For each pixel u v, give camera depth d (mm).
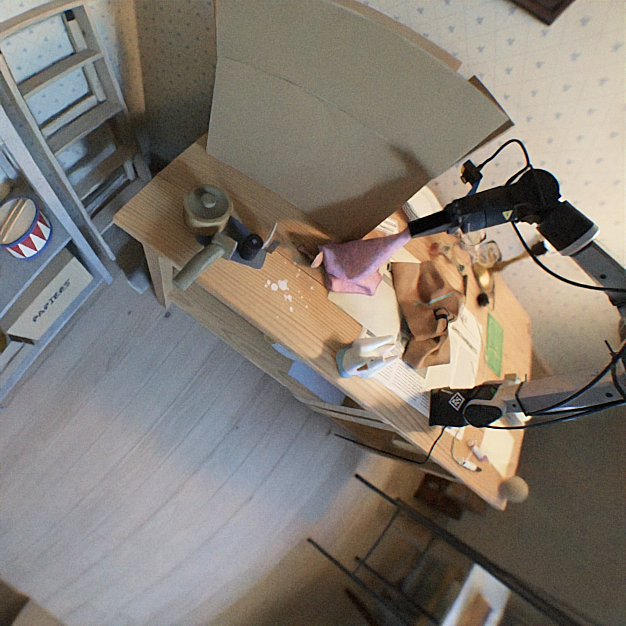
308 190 453
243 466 948
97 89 794
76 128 781
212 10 564
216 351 1162
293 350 404
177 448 994
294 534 765
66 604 573
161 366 1141
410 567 487
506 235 364
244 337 971
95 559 734
